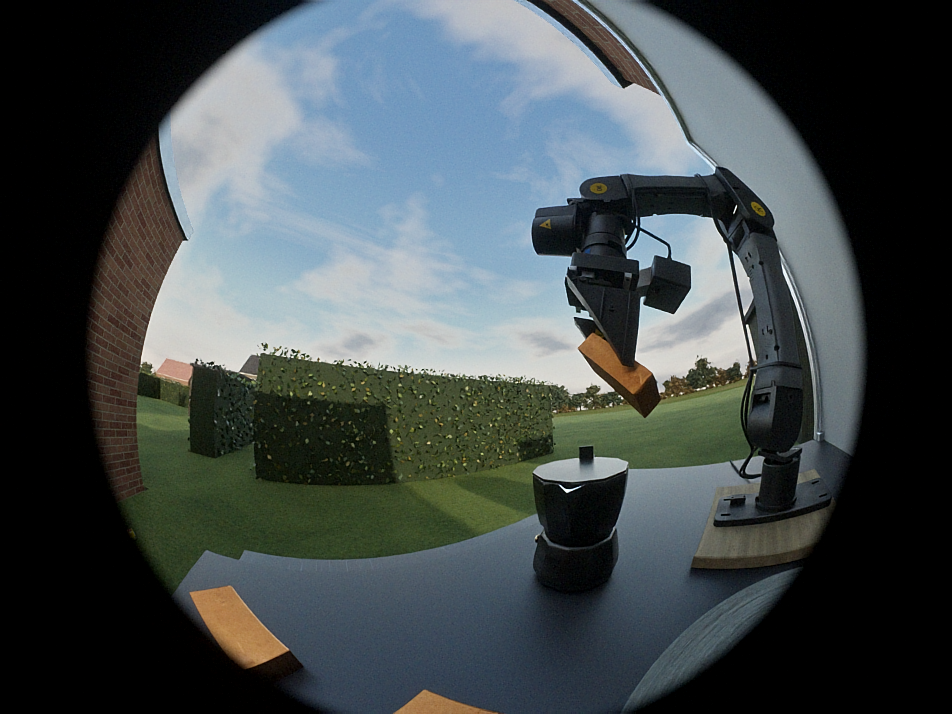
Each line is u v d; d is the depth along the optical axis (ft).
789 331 0.237
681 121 0.705
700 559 0.247
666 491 0.917
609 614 0.248
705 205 0.517
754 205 0.276
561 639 0.210
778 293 0.273
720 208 0.476
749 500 0.292
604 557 0.429
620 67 0.919
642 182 0.646
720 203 0.453
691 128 0.668
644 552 0.475
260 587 0.190
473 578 0.549
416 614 0.338
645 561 0.421
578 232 0.820
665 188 0.569
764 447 0.285
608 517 0.466
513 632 0.269
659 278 0.574
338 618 0.234
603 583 0.397
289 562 0.400
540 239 0.900
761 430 0.307
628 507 0.908
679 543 0.418
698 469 1.003
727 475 0.684
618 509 0.478
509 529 0.962
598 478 0.493
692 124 0.598
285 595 0.224
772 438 0.238
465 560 0.674
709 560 0.216
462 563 0.652
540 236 0.892
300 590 0.282
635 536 0.610
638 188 0.644
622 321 0.575
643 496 0.977
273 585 0.235
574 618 0.279
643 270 0.661
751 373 0.419
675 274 0.543
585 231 0.819
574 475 0.564
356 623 0.240
